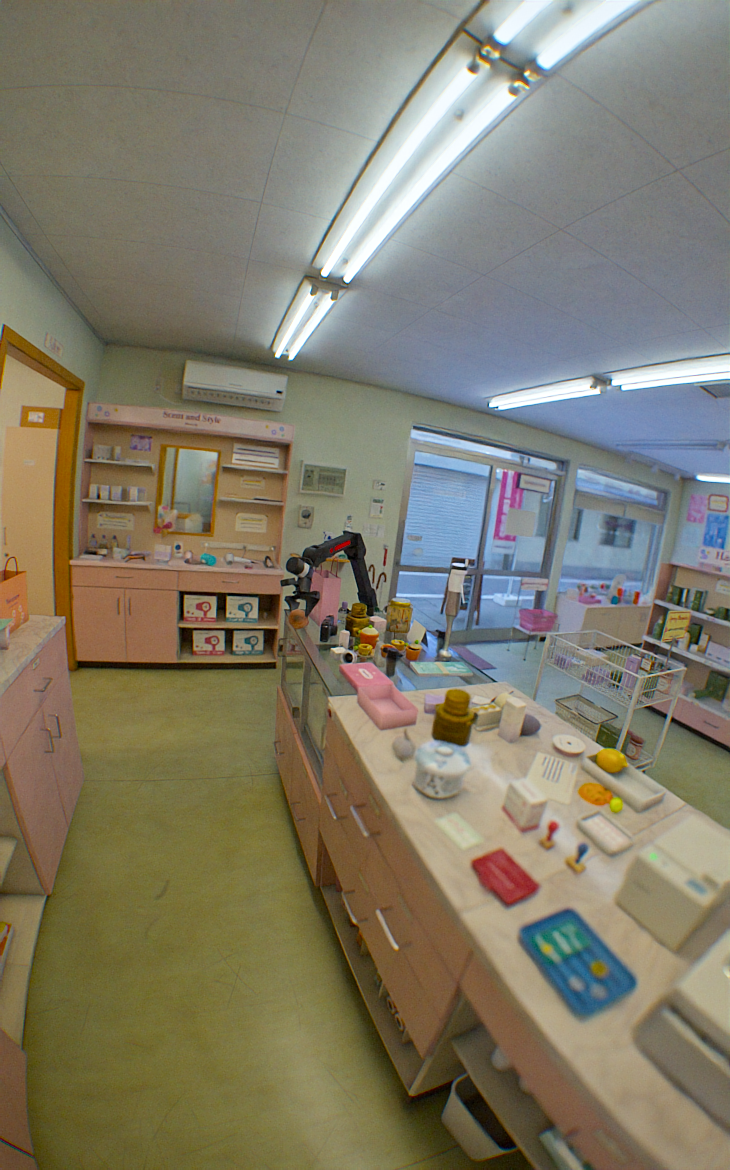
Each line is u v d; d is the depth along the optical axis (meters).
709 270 1.108
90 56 0.435
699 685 3.241
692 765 2.513
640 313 1.562
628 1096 0.243
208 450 3.187
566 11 0.359
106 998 0.771
